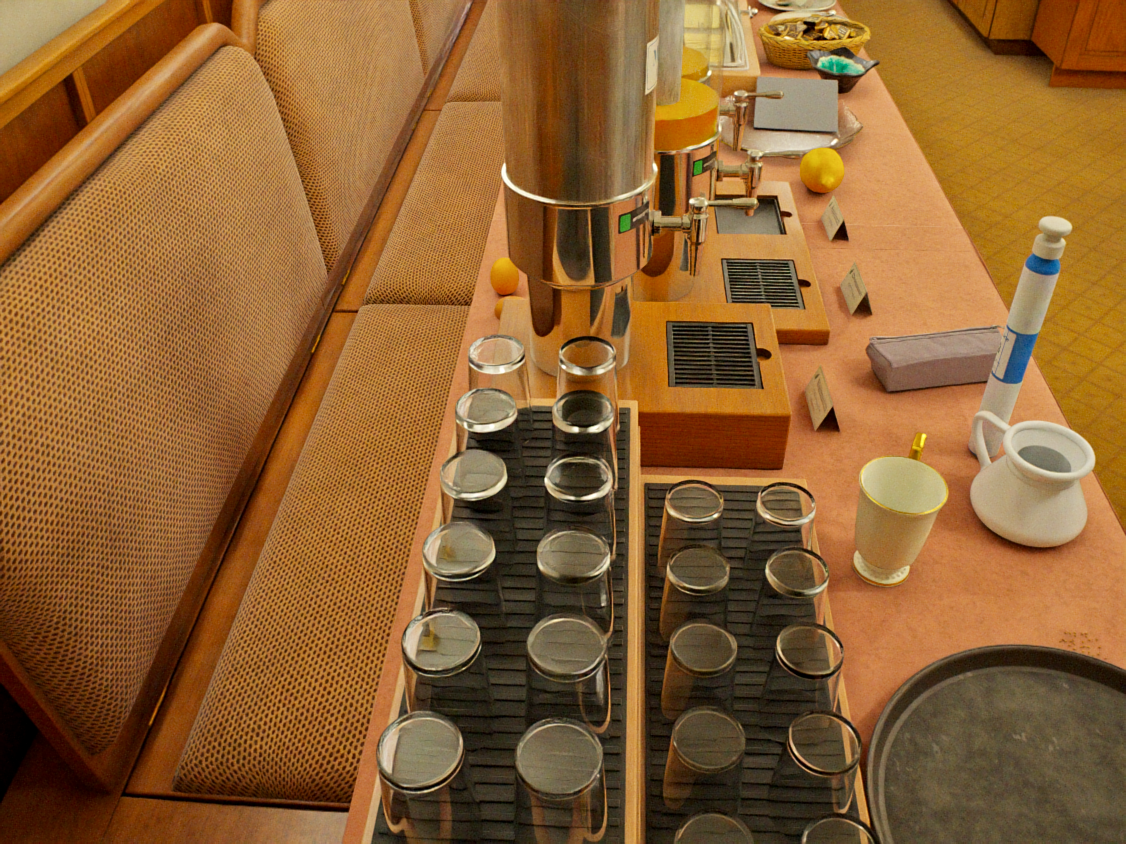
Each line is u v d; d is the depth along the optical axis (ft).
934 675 2.979
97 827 3.829
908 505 3.323
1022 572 3.357
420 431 5.483
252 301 5.120
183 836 3.797
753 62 6.835
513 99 3.136
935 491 3.186
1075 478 3.262
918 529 3.104
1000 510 3.433
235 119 5.080
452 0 10.526
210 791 3.933
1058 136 12.265
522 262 3.494
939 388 4.178
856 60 6.880
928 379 4.135
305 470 5.289
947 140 12.170
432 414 5.608
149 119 4.513
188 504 4.357
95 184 3.986
